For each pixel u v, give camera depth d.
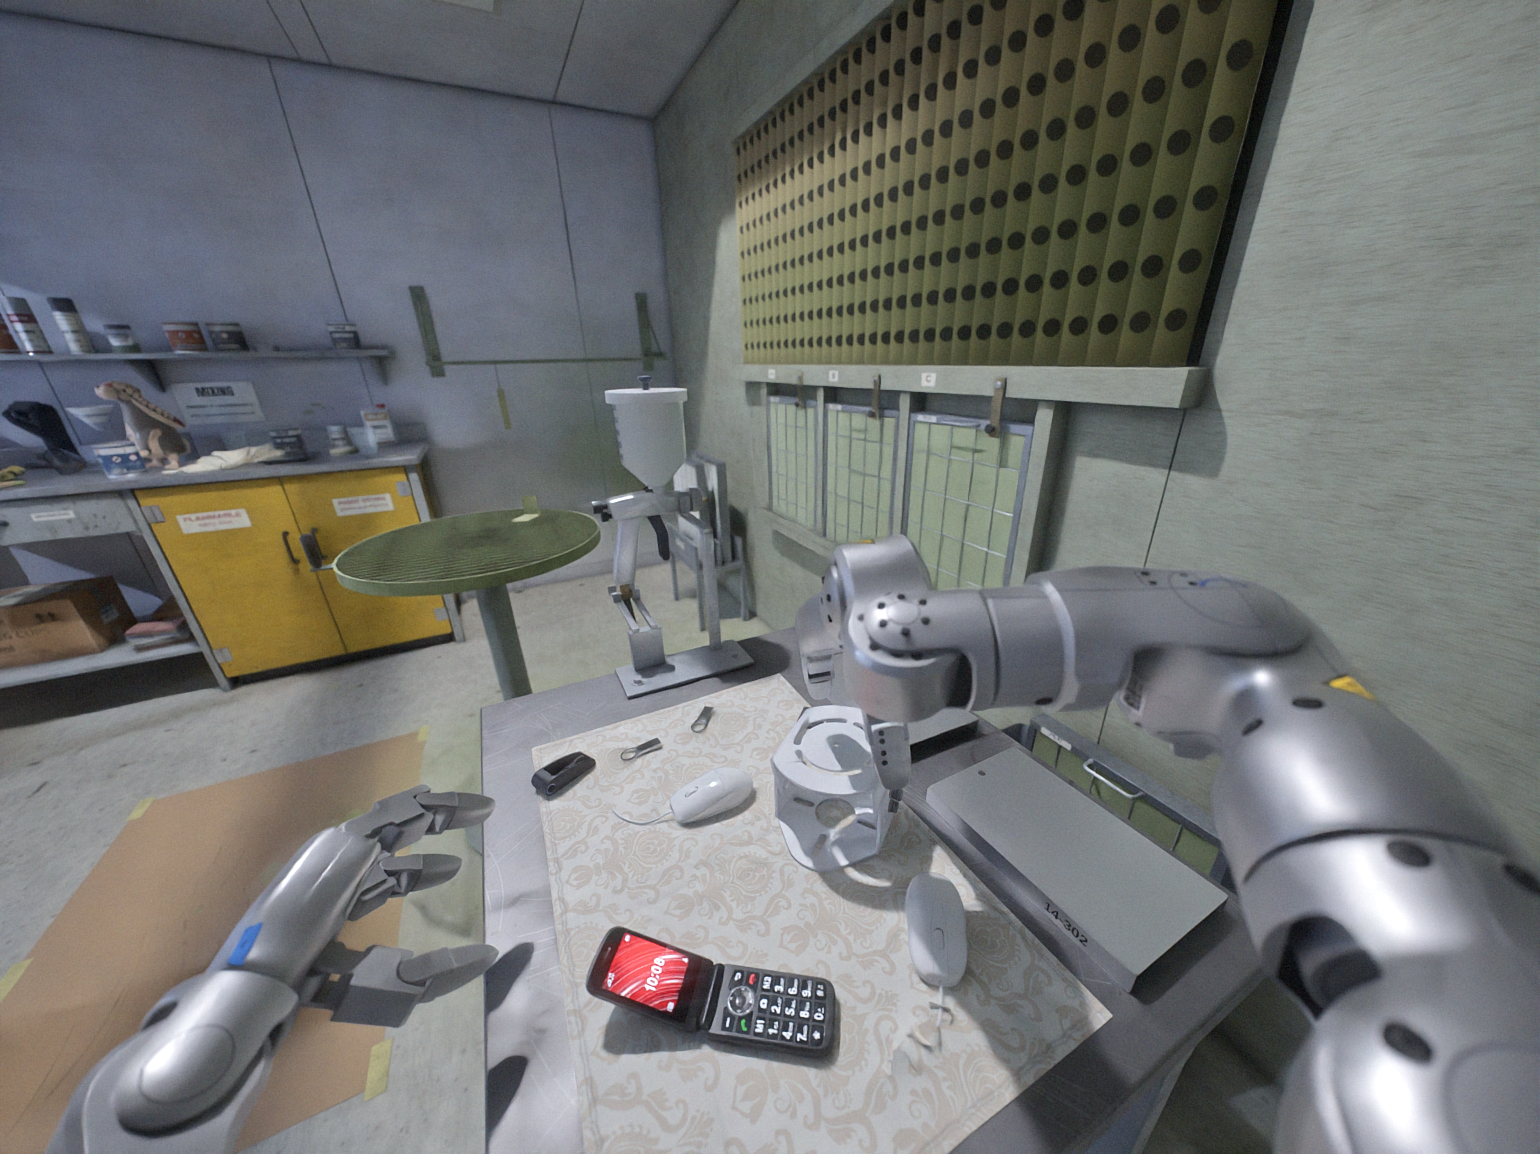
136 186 2.111
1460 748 0.719
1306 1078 0.118
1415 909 0.131
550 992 0.376
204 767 1.877
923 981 0.377
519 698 0.706
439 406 2.795
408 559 1.227
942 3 1.182
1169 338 0.916
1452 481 0.679
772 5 1.714
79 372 2.205
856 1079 0.327
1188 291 0.888
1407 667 0.748
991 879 0.450
